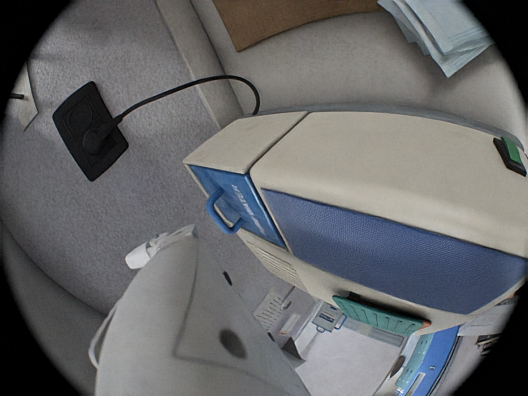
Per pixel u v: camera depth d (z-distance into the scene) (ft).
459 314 0.234
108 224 0.657
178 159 0.912
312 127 0.524
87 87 0.404
